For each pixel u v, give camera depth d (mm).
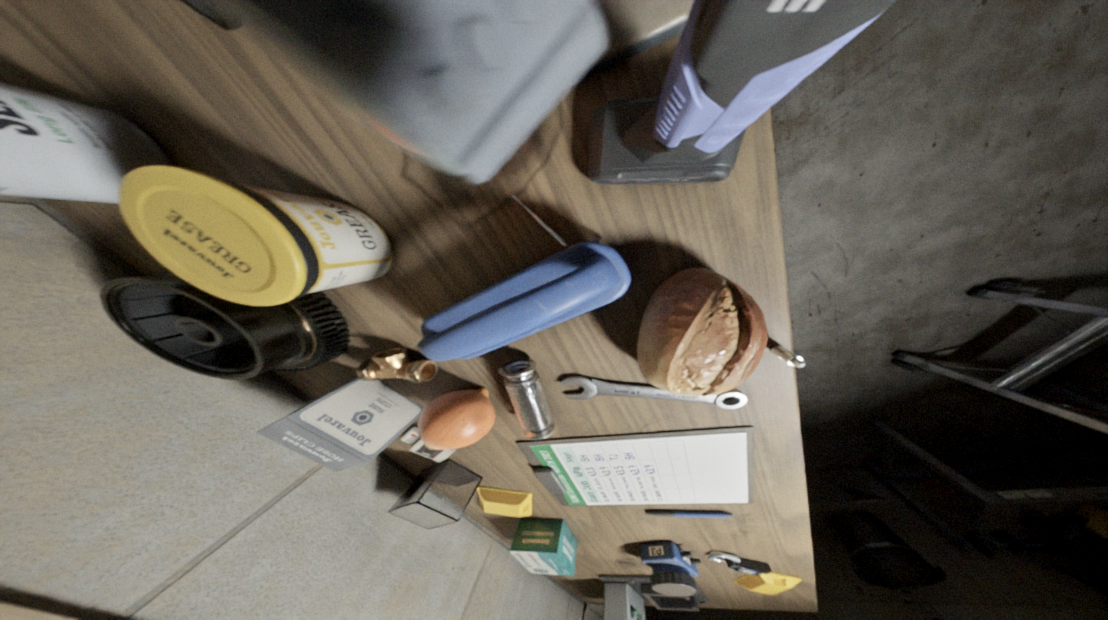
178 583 236
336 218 185
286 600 286
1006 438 1378
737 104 88
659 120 115
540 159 188
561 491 406
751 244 205
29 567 189
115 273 264
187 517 251
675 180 170
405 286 254
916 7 657
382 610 355
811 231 946
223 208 141
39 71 187
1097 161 777
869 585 1142
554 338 270
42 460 205
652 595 589
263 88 180
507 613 526
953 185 838
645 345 199
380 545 379
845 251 971
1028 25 656
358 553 354
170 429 260
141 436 245
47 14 170
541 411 289
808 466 1651
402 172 200
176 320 229
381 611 354
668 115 105
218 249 153
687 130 110
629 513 455
